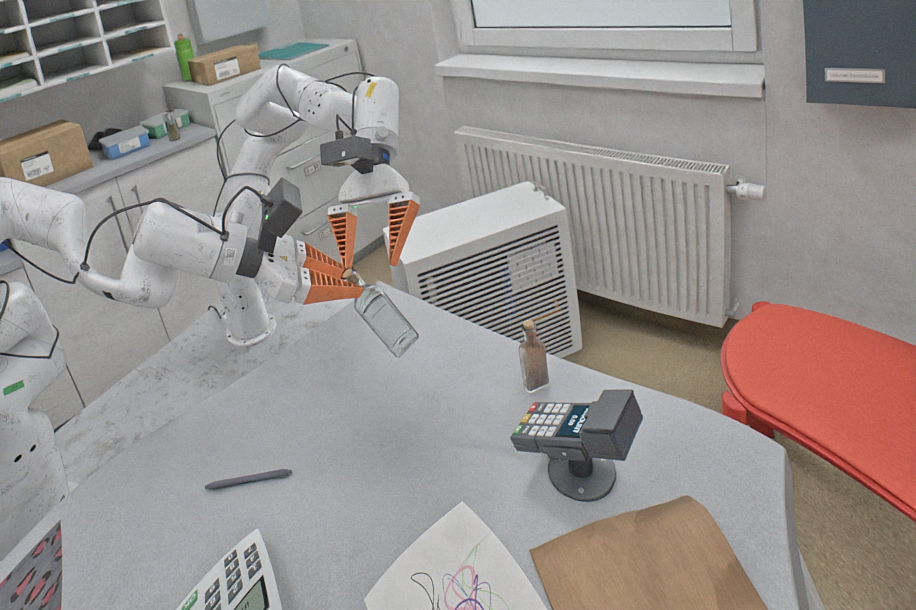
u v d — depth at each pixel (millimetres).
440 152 2578
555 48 2178
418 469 823
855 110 1398
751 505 694
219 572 691
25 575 804
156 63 2566
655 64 1885
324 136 2635
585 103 1998
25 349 921
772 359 1169
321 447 899
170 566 743
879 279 1446
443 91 2470
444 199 2638
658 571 635
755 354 1191
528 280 1858
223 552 739
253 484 832
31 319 920
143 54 2220
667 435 783
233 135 2325
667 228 1790
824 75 1342
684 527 655
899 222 1384
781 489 708
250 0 2789
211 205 2248
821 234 1521
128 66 2483
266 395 1045
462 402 953
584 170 1961
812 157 1506
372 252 2852
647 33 1894
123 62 2156
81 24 2250
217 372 1267
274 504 791
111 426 1109
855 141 1412
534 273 1861
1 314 870
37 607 770
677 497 702
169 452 915
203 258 725
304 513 770
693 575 634
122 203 2016
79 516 837
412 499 768
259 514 778
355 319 1234
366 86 1001
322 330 1217
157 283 750
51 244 775
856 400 1082
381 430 920
